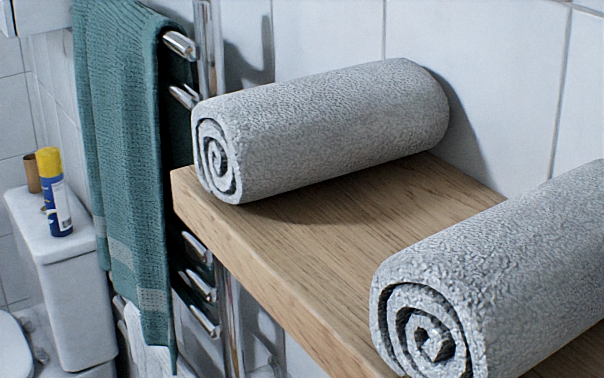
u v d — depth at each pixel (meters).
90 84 1.133
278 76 0.872
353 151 0.572
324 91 0.576
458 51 0.600
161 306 1.149
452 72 0.613
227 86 1.002
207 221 0.593
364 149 0.577
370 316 0.421
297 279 0.502
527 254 0.381
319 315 0.469
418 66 0.620
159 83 0.935
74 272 1.829
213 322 1.026
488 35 0.565
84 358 1.945
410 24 0.643
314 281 0.500
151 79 0.914
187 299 1.078
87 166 1.266
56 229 1.802
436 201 0.587
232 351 1.033
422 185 0.609
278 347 1.083
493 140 0.591
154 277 1.124
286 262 0.520
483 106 0.591
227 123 0.538
